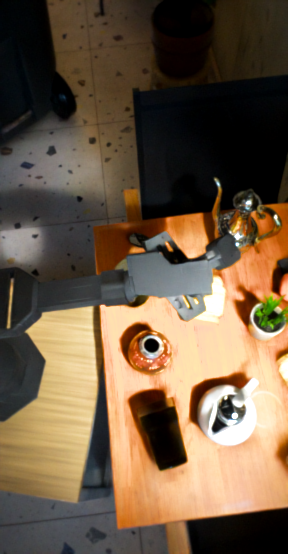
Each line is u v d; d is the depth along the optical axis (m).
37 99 2.051
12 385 0.935
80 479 0.897
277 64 1.537
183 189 1.435
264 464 0.847
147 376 0.930
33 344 1.020
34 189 2.100
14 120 2.116
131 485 0.839
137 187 2.084
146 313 0.995
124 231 1.098
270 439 0.867
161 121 1.245
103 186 2.094
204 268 0.580
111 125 2.269
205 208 1.503
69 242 1.958
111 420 0.893
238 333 0.966
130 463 0.856
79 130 2.262
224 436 0.813
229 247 0.692
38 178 2.129
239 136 1.312
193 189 1.441
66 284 0.620
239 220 0.944
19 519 1.474
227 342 0.958
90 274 1.881
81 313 1.060
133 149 2.192
